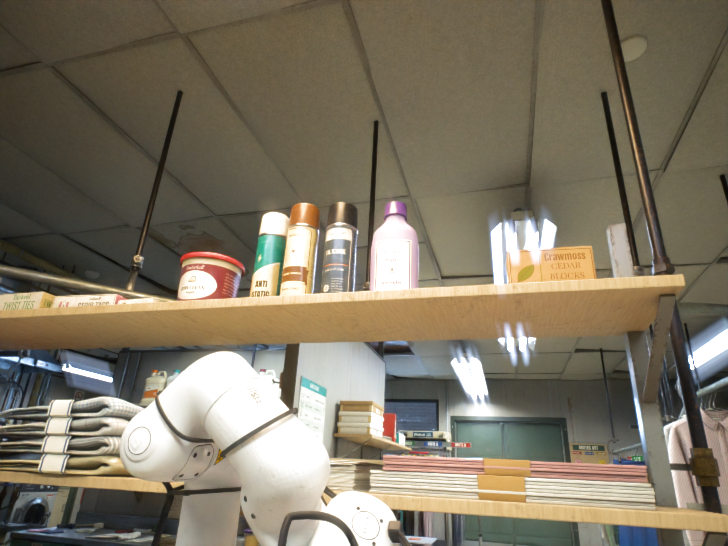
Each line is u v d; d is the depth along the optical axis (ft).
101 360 23.992
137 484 2.476
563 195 8.290
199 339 3.479
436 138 6.956
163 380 12.853
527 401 22.818
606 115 5.838
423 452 20.695
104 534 10.959
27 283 11.686
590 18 5.089
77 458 2.613
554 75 5.819
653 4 4.900
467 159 7.395
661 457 2.522
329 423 9.158
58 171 8.228
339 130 6.899
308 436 1.576
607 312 2.520
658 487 2.475
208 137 7.153
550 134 6.779
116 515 12.275
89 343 3.769
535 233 7.572
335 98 6.340
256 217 9.572
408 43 5.505
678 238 9.502
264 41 5.591
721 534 1.851
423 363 20.988
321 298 2.612
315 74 5.983
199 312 2.868
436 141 7.018
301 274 3.028
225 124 6.933
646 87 5.886
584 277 2.601
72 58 6.001
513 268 2.714
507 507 1.994
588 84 5.879
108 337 3.556
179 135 7.124
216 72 6.103
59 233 10.633
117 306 2.973
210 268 3.184
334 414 9.458
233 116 6.836
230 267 3.270
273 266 3.215
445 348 18.152
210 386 1.661
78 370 20.973
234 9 5.209
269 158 7.750
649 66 5.593
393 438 11.503
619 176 5.480
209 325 3.121
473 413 23.256
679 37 5.240
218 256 3.212
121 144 7.518
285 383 7.799
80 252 11.572
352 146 7.231
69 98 6.640
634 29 5.162
